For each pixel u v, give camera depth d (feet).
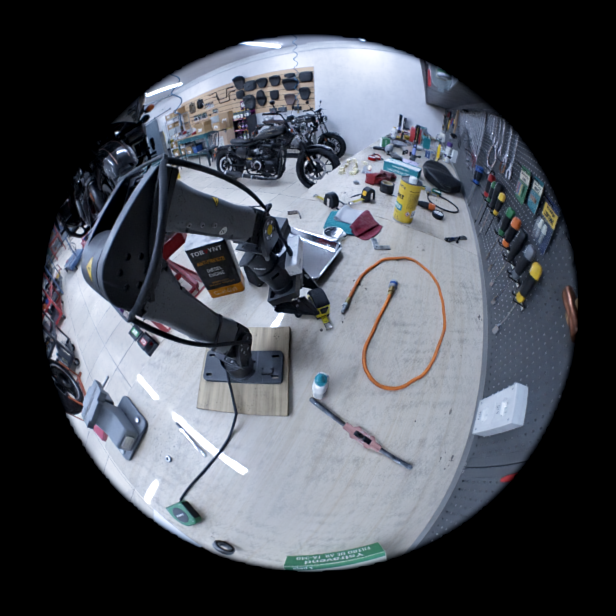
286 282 1.484
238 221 0.896
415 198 2.260
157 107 12.197
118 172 1.614
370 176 3.224
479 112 1.624
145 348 4.302
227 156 8.986
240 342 1.048
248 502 0.950
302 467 1.129
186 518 0.690
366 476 1.065
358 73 6.967
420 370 1.485
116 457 0.924
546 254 0.742
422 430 1.214
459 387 1.362
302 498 0.989
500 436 0.723
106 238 0.352
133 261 0.405
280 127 7.241
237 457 1.158
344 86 8.219
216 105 12.007
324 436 1.255
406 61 4.666
